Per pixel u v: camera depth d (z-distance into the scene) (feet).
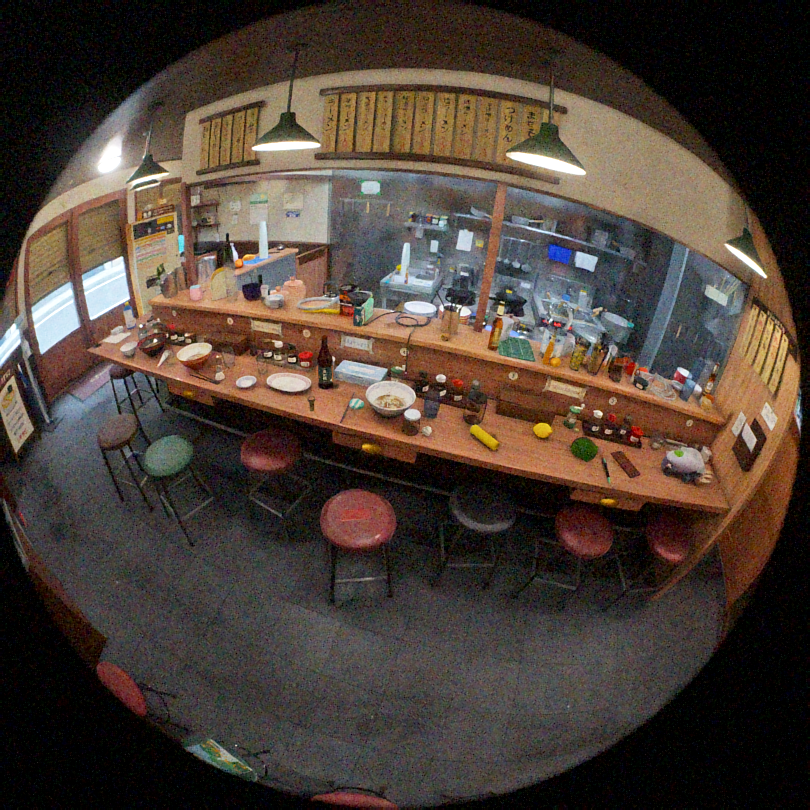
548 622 4.727
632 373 4.823
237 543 5.617
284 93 3.877
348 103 3.838
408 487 7.192
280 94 3.895
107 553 4.660
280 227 12.584
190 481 6.612
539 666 4.057
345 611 4.857
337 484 7.093
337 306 5.972
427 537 6.194
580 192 3.819
